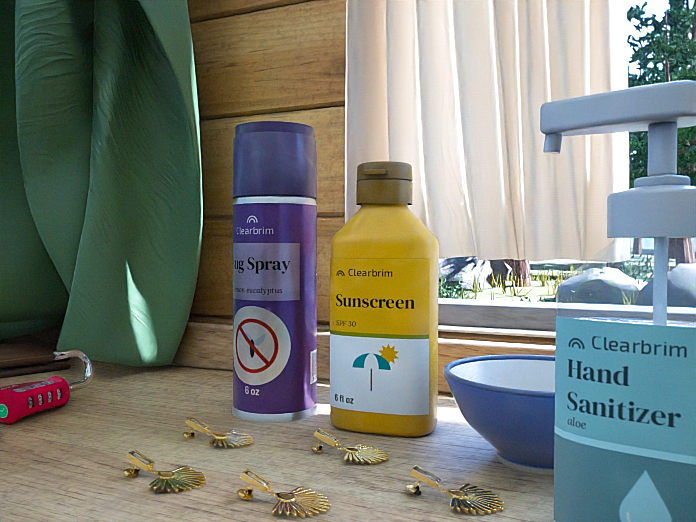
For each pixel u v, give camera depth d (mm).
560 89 409
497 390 283
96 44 519
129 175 532
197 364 564
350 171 476
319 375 512
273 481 291
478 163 434
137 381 508
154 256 547
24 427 377
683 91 185
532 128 412
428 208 456
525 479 294
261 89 549
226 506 263
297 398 396
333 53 519
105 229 506
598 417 190
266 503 266
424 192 471
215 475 298
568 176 409
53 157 515
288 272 390
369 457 318
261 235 388
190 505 263
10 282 524
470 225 456
